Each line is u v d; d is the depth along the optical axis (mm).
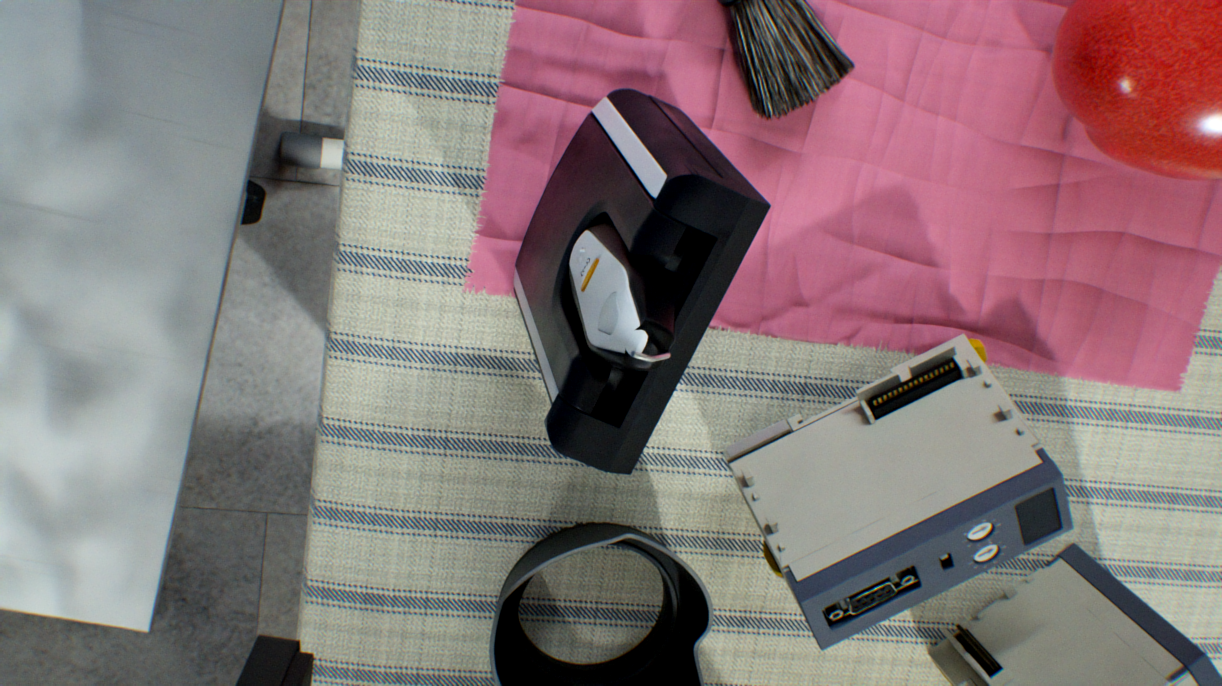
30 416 701
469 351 558
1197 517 618
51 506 716
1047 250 573
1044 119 557
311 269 1446
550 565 588
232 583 1533
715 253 424
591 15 525
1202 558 624
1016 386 590
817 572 527
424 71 526
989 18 543
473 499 576
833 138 550
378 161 535
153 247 685
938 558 529
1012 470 526
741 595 602
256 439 1490
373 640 589
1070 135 561
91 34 654
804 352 575
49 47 653
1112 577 585
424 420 564
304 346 1468
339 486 570
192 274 691
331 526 575
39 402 700
